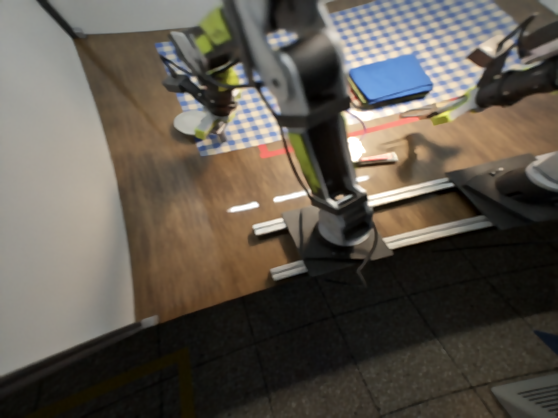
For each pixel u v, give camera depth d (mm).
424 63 798
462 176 590
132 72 775
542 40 439
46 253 365
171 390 1109
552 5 860
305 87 238
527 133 684
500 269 1328
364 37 850
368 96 698
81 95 673
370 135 689
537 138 677
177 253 540
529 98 732
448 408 1104
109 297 444
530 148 664
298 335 1181
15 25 584
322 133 326
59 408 1102
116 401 1102
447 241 1384
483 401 1118
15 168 383
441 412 1099
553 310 1260
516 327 1224
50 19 755
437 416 1094
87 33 825
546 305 1267
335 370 1133
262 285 512
